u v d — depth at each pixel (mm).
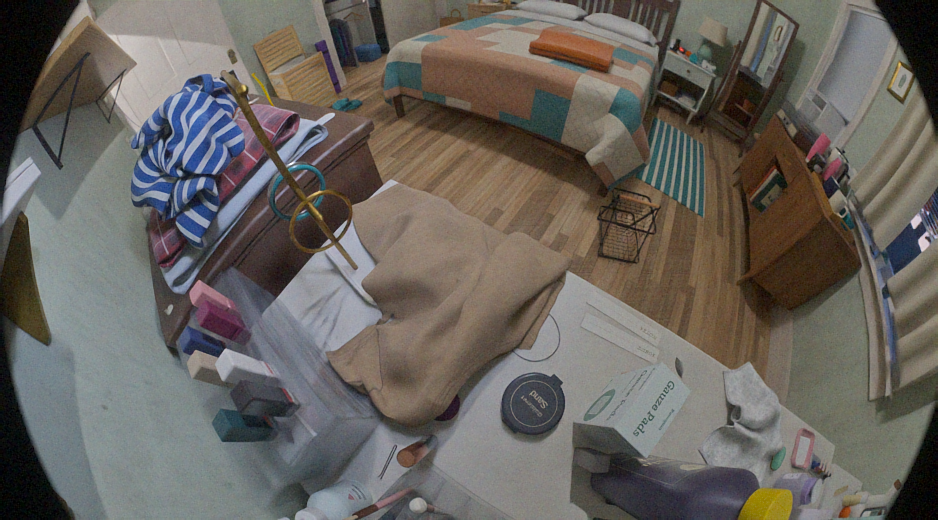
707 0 1022
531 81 1124
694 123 1964
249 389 129
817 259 586
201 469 131
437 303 308
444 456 258
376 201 430
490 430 273
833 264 511
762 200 1111
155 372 166
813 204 552
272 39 1342
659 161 1596
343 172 404
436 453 260
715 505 77
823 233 509
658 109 2018
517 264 314
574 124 1169
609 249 1255
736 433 208
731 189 1513
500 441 266
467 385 298
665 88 1846
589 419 236
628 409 182
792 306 824
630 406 183
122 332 137
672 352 302
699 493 91
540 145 1624
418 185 1476
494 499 232
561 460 251
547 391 277
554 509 222
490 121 1777
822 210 487
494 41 1284
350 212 256
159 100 755
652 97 1977
